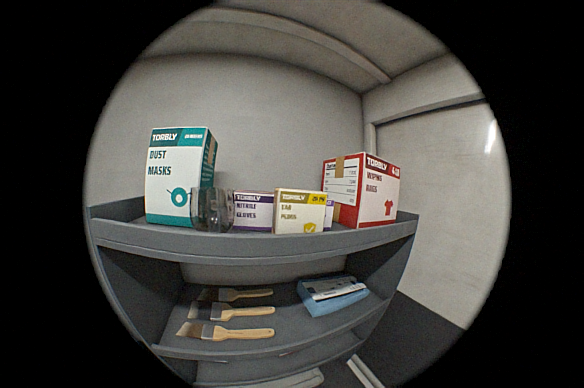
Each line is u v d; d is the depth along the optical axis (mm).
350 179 353
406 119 430
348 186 360
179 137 186
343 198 378
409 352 228
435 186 342
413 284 364
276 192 214
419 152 398
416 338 240
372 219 339
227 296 380
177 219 203
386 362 286
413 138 416
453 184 271
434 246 323
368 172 314
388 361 281
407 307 345
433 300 259
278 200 201
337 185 406
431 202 357
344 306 394
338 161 403
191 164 205
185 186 205
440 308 220
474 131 168
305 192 210
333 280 506
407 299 361
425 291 304
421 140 381
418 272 360
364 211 322
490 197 144
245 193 255
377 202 340
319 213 220
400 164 494
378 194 338
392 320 383
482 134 145
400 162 494
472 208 202
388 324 392
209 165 272
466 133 198
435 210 339
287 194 202
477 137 164
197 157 208
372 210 335
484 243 149
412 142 424
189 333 181
